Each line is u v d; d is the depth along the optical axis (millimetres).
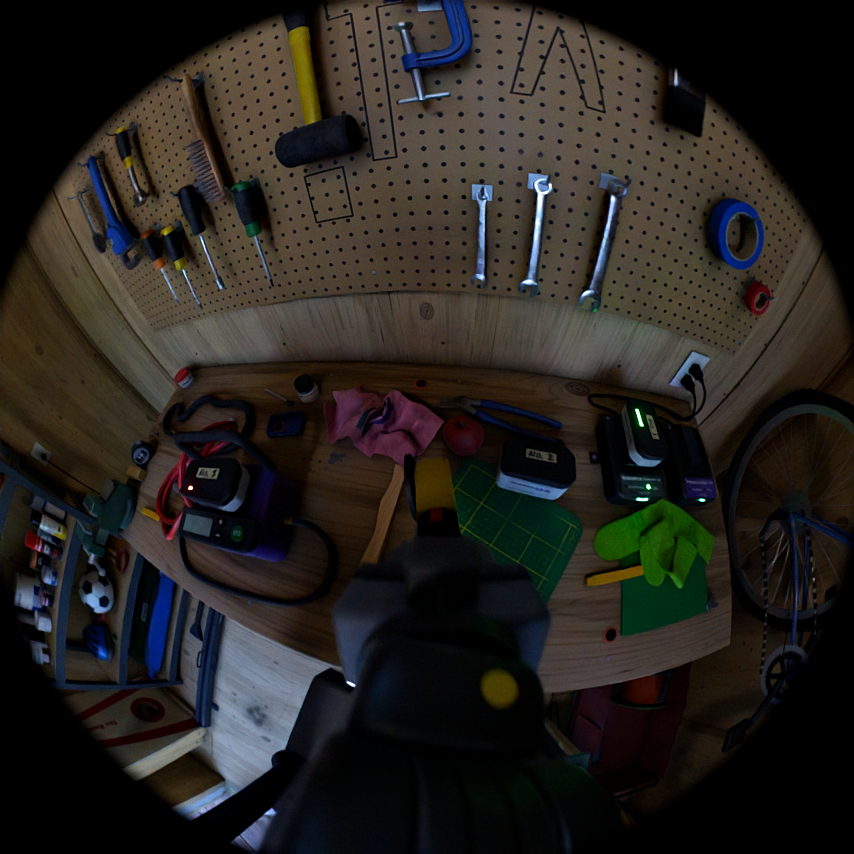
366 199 298
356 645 96
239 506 327
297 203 299
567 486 365
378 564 146
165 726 425
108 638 462
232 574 385
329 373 627
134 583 698
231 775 441
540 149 195
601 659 270
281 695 835
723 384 418
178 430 587
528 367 573
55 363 437
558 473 375
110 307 476
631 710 519
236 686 827
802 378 239
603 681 247
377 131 204
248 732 669
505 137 193
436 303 480
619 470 392
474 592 102
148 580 924
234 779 426
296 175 257
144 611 820
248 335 604
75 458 611
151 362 744
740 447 472
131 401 976
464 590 102
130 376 860
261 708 774
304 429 543
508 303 450
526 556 378
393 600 109
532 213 280
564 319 448
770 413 343
